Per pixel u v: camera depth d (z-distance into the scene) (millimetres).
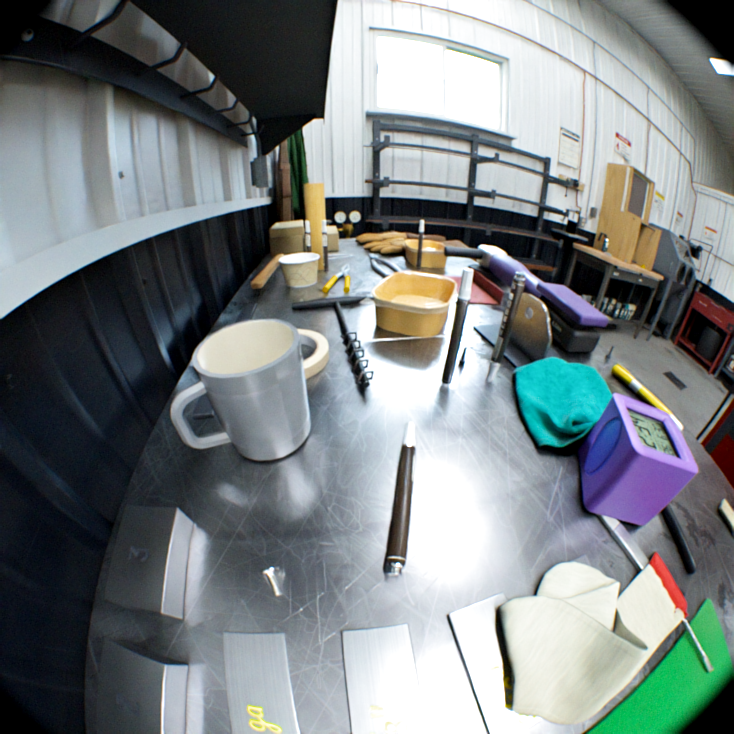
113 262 210
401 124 1494
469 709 67
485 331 397
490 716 59
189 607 115
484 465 212
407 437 227
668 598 70
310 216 594
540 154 1607
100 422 194
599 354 359
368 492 197
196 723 50
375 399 283
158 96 176
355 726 64
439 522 175
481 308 482
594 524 151
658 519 132
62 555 103
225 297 591
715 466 144
